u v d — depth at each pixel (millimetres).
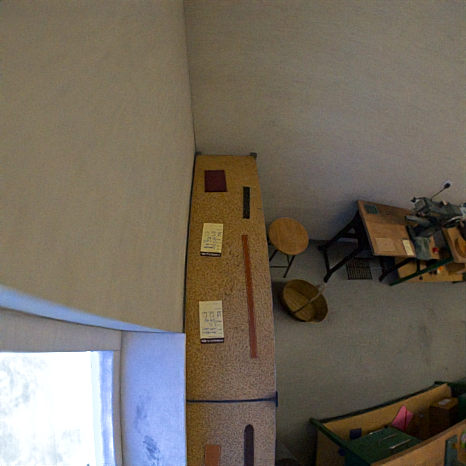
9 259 77
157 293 376
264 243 737
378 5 261
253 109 728
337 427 1242
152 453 429
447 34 255
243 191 812
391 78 466
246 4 332
